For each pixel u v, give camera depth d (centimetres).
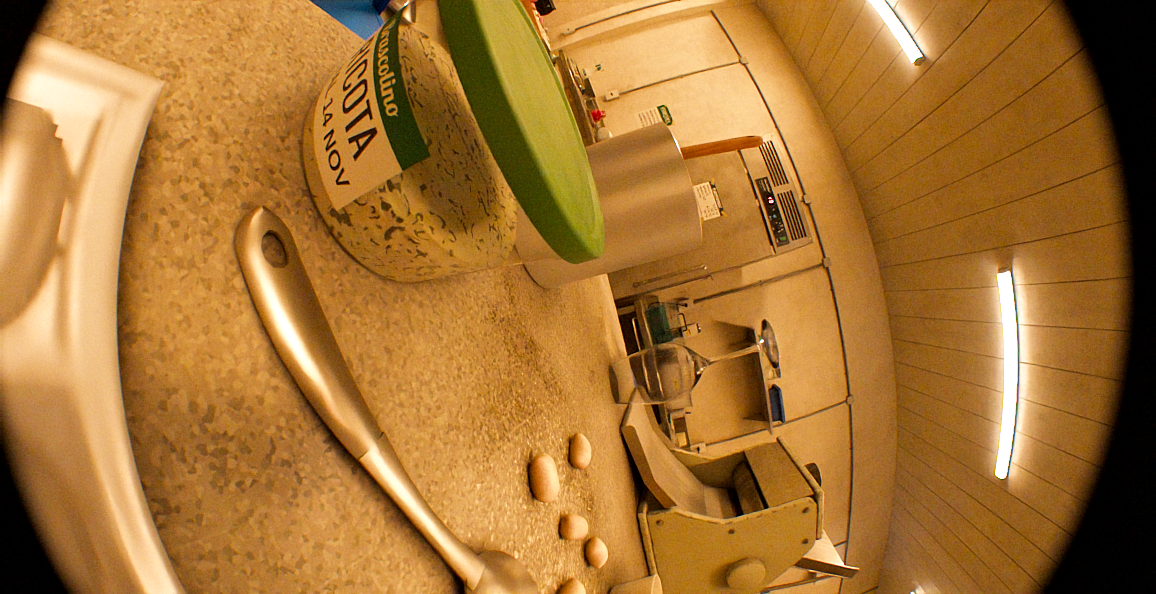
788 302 227.0
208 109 5.6
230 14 5.8
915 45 86.9
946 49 67.7
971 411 94.5
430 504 10.6
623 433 43.2
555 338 29.0
